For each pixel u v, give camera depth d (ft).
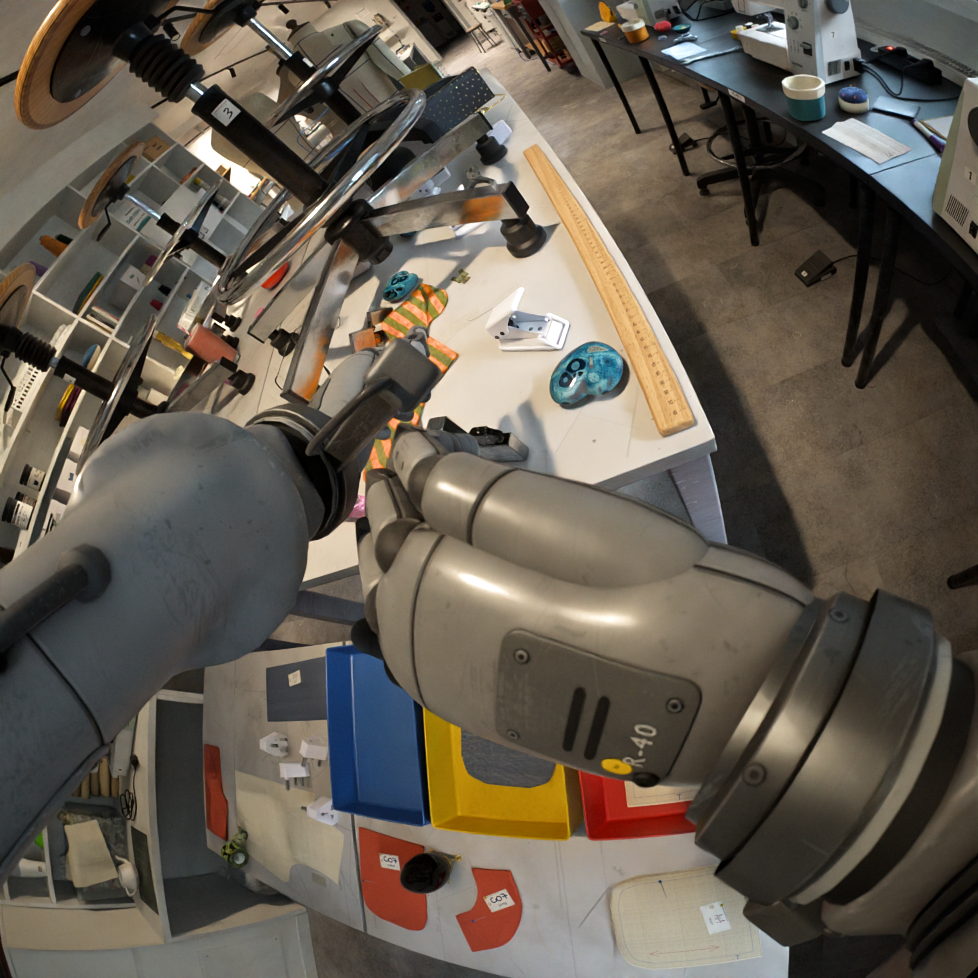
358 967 3.468
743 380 4.094
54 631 0.196
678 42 3.272
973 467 2.339
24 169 4.262
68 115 1.031
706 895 1.012
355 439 0.524
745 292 4.395
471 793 1.733
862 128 1.670
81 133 5.603
